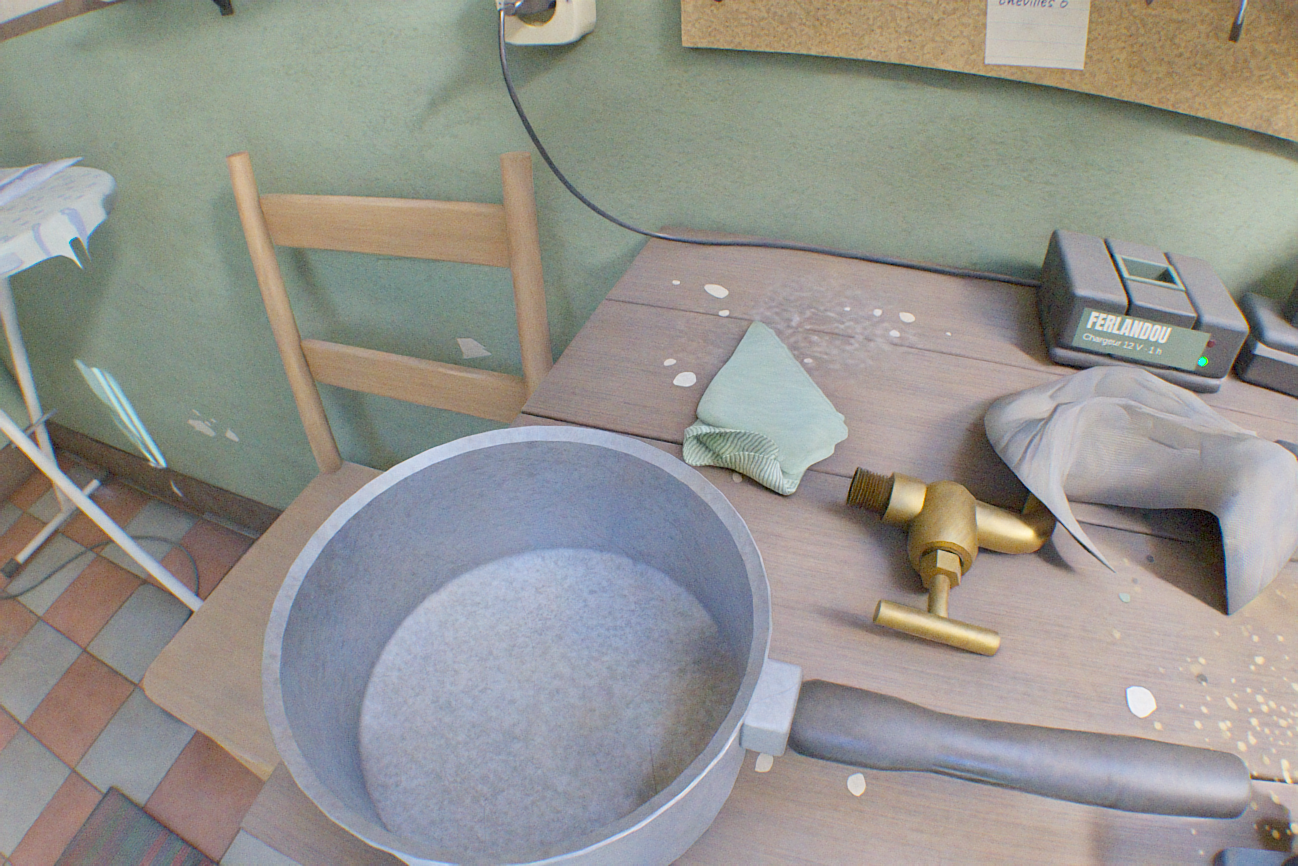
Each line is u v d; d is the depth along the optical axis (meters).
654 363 0.447
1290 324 0.399
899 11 0.424
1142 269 0.429
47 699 1.022
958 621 0.274
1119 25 0.379
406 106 0.604
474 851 0.220
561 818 0.231
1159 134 0.425
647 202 0.602
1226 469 0.282
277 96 0.634
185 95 0.665
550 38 0.486
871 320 0.481
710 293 0.511
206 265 0.850
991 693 0.267
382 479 0.257
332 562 0.240
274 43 0.592
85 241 0.594
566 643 0.289
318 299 0.820
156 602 1.216
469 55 0.553
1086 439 0.325
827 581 0.316
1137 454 0.317
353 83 0.601
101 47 0.650
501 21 0.435
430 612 0.298
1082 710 0.256
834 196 0.546
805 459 0.363
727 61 0.499
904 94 0.474
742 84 0.508
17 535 1.339
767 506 0.352
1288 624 0.275
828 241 0.574
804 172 0.540
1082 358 0.424
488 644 0.288
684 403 0.415
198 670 0.626
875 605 0.304
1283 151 0.395
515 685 0.273
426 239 0.617
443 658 0.282
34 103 0.747
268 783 0.238
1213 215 0.445
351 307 0.810
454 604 0.304
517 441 0.276
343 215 0.628
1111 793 0.171
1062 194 0.481
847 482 0.363
